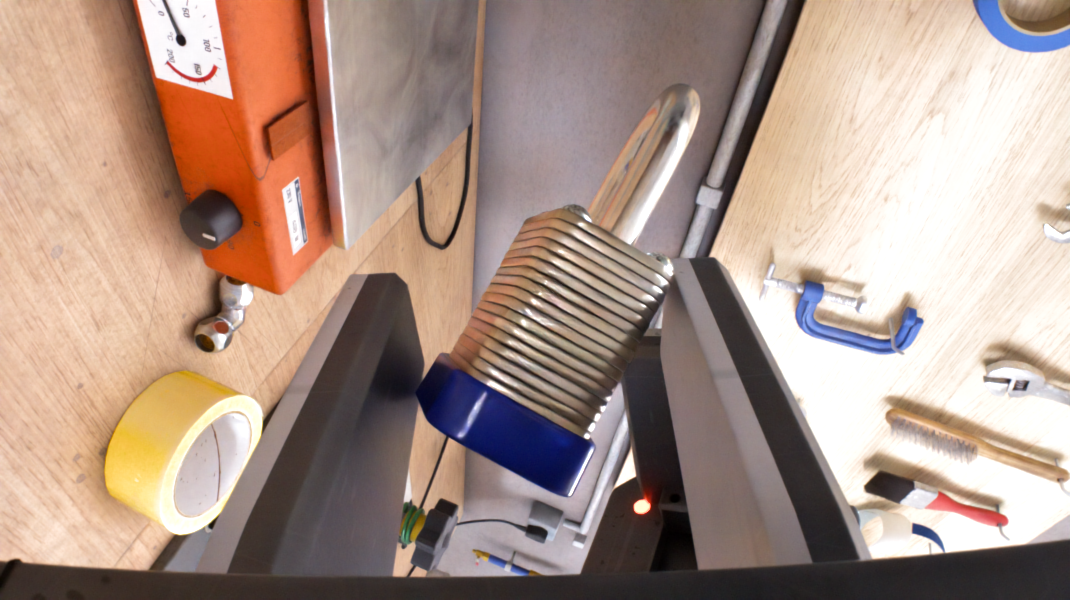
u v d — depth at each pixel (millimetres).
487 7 751
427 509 1316
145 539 463
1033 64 535
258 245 380
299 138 360
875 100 617
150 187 366
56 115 292
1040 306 684
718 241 803
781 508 54
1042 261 650
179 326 431
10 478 329
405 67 421
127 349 390
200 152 348
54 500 365
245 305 458
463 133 817
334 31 333
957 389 807
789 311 832
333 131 369
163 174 373
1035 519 903
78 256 332
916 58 576
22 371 319
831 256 754
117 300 370
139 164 353
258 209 360
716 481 70
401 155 460
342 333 85
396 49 401
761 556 54
